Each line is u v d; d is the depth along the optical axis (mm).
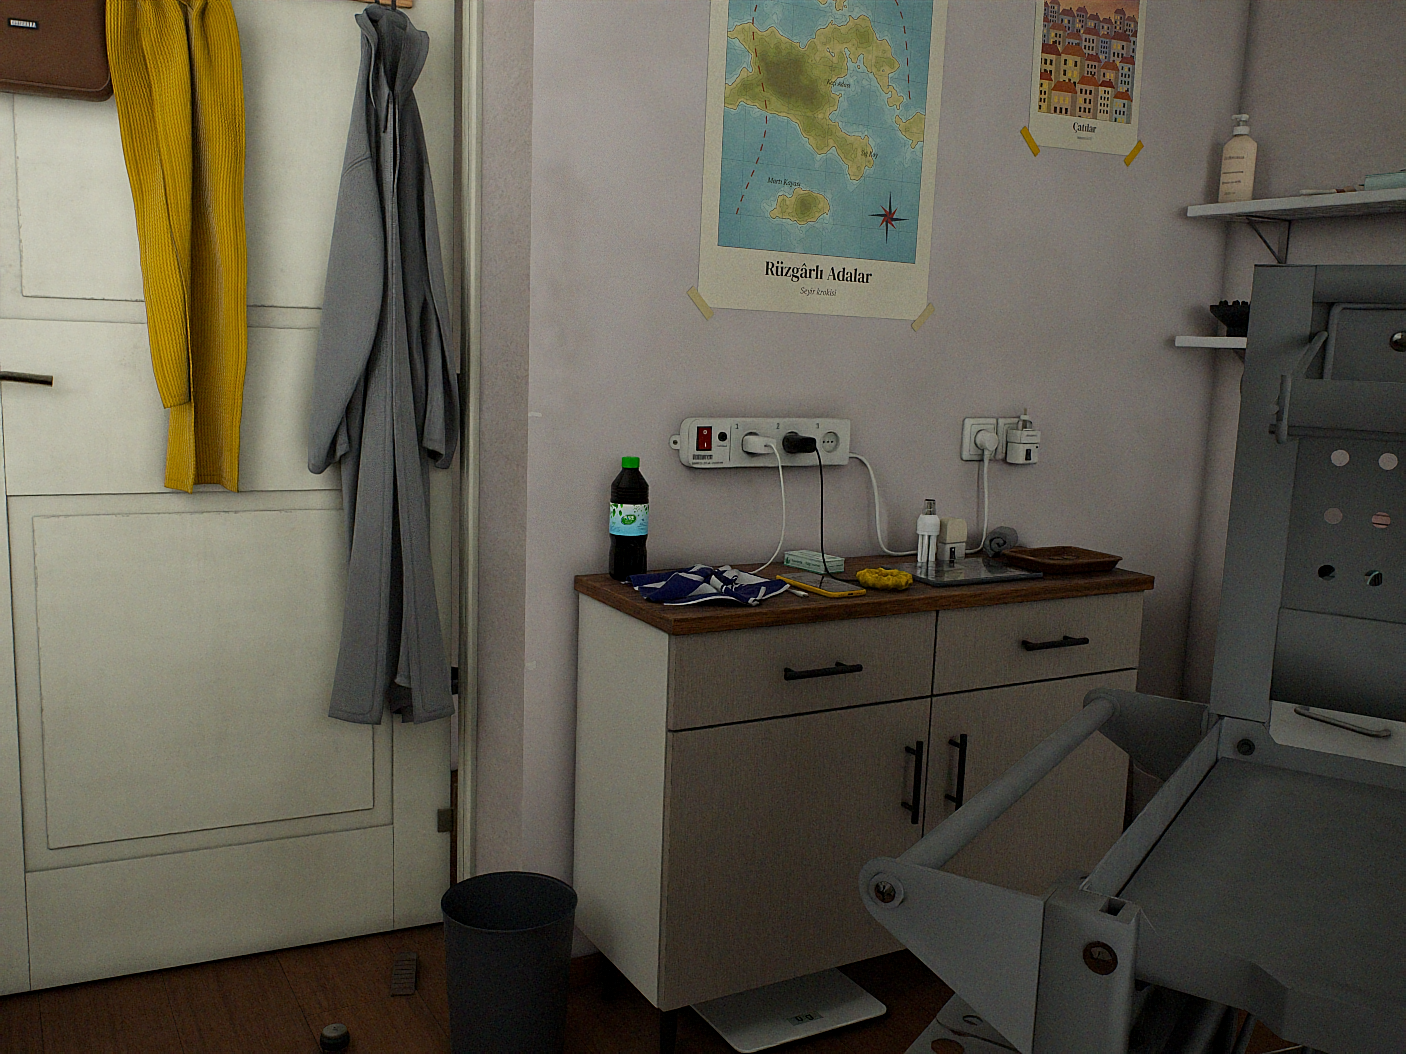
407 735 2377
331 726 2314
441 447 2175
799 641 1950
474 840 2375
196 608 2181
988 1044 872
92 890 2178
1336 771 917
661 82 2078
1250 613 939
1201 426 2852
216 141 2000
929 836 722
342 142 2166
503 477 2162
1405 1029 550
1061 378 2619
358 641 2157
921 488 2479
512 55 2040
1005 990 640
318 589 2266
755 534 2304
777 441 2254
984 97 2410
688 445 2169
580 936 2251
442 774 2419
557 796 2185
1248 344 919
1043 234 2535
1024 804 2249
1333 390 724
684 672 1855
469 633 2310
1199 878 735
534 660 2124
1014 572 2239
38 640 2084
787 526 2336
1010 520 2609
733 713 1910
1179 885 723
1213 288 2803
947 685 2115
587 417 2104
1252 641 940
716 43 2115
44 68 1881
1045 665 2222
